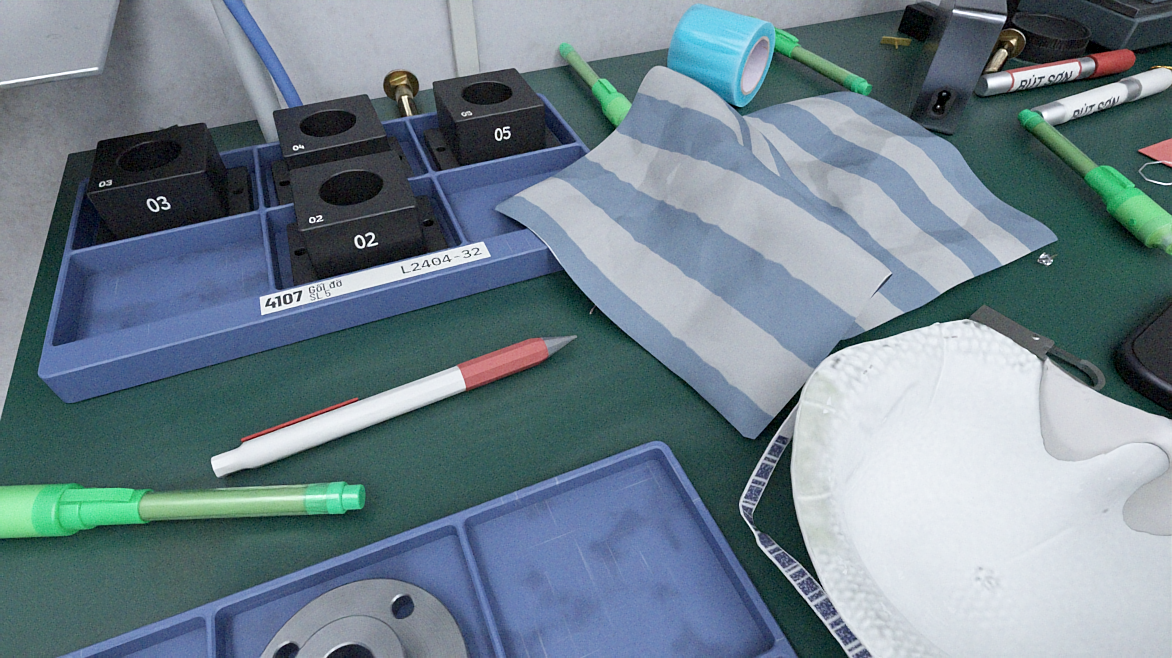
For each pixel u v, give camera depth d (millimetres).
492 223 323
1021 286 299
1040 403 200
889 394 197
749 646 183
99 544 205
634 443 235
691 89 314
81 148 381
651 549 204
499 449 233
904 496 212
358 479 223
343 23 393
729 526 213
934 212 324
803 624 191
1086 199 351
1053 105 398
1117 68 453
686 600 192
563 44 457
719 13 395
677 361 255
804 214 241
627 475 222
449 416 243
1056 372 199
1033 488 207
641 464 226
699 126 292
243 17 314
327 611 181
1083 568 190
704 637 185
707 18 394
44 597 193
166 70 372
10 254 405
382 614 181
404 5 400
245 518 212
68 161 365
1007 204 340
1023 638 183
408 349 266
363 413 232
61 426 237
